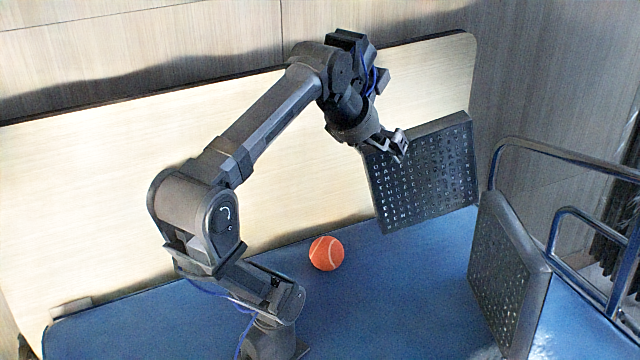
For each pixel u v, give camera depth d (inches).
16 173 37.18
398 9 49.05
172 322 40.16
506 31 55.55
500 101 60.14
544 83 61.63
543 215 74.35
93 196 40.31
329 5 46.08
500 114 61.15
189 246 27.49
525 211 72.18
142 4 39.92
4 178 37.01
